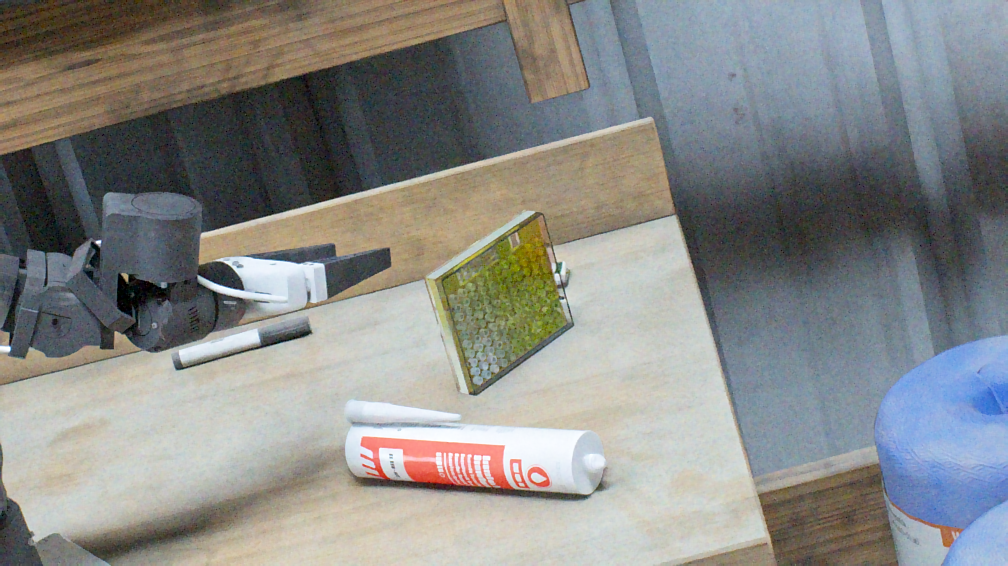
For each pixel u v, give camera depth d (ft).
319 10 7.213
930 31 7.991
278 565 5.980
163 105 7.313
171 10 7.208
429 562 5.794
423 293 7.317
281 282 5.949
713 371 6.319
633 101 8.136
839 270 8.250
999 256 8.240
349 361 7.004
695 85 8.007
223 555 6.105
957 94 8.028
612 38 8.056
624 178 7.301
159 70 7.274
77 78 7.280
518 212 7.336
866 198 8.175
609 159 7.278
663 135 8.095
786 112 8.044
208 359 7.262
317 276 6.014
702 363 6.379
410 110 8.026
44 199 8.223
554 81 7.245
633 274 7.028
